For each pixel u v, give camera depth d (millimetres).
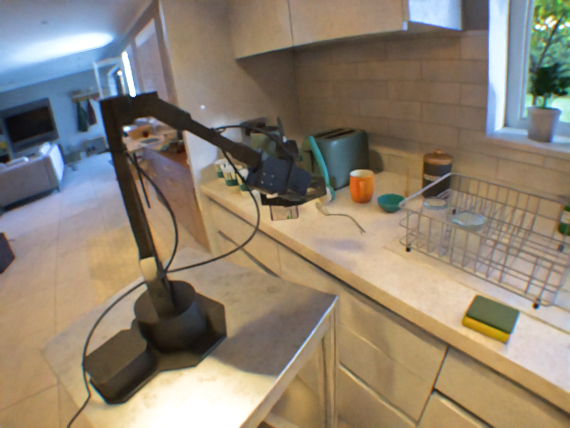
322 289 857
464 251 577
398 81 1054
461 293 562
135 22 3664
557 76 665
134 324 586
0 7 2085
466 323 479
